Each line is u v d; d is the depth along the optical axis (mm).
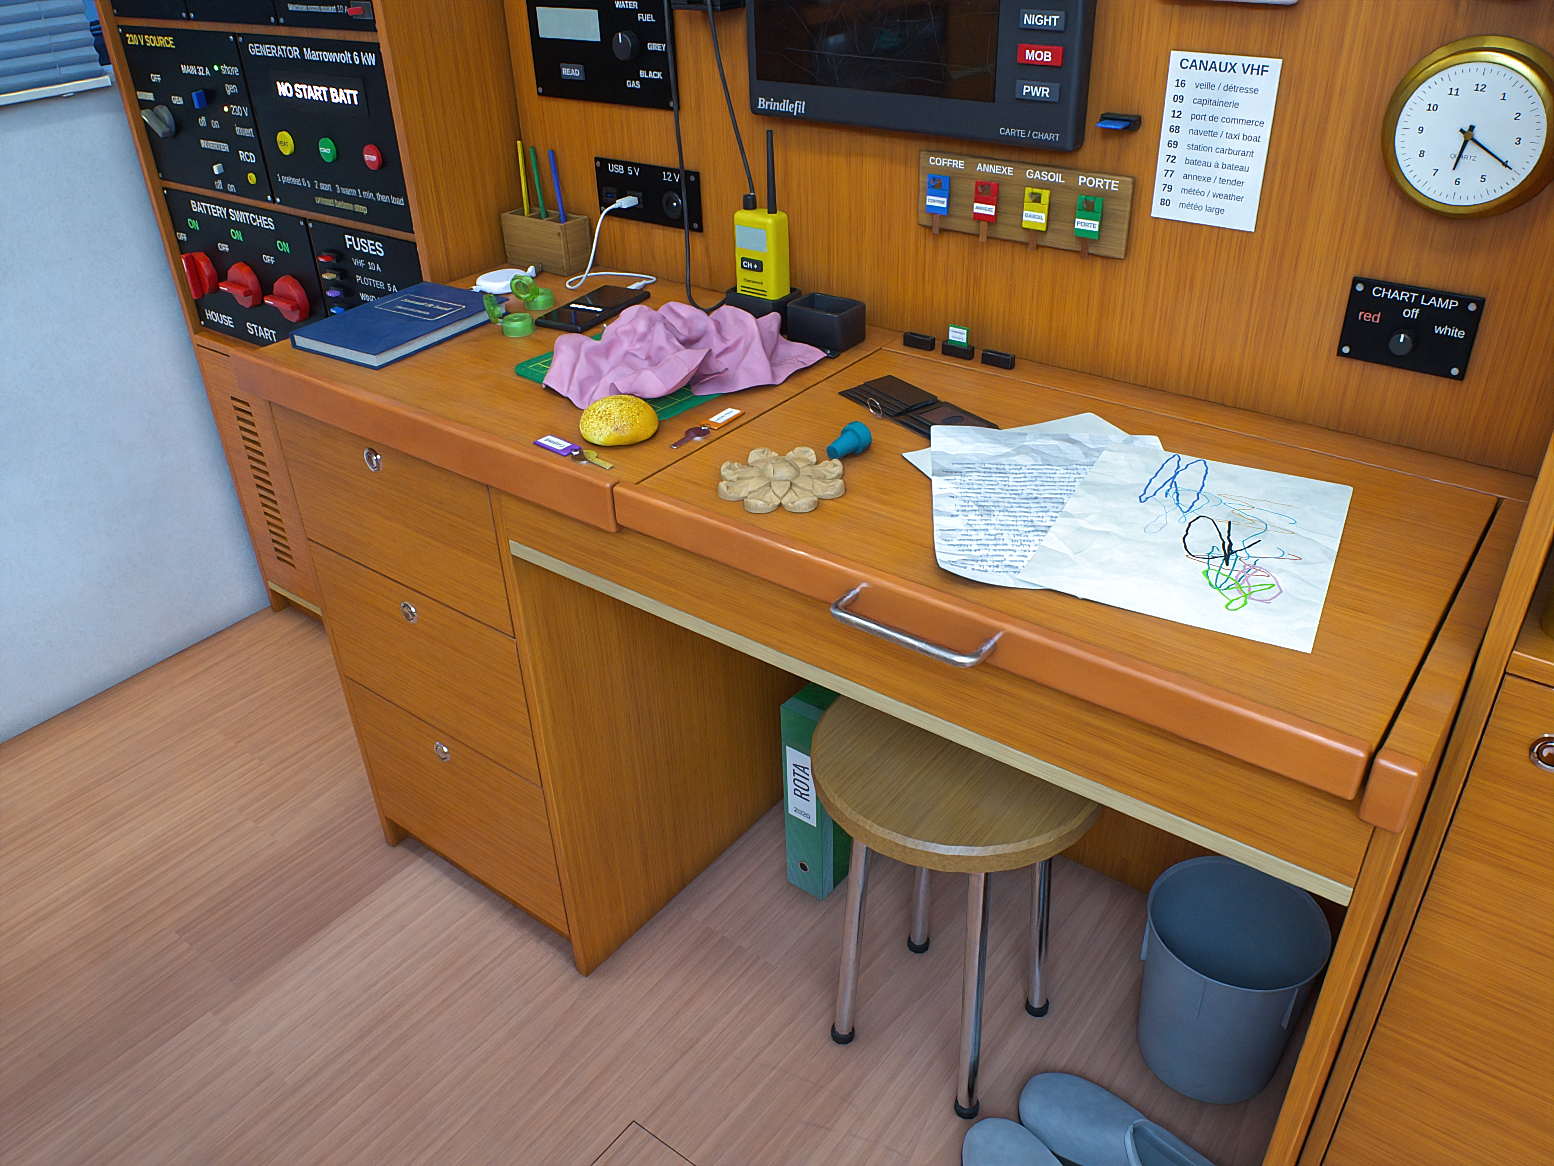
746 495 1043
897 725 1310
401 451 1241
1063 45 1092
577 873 1511
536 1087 1457
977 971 1291
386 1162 1375
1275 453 1090
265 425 2071
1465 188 943
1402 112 947
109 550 2123
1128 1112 1322
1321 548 942
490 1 1528
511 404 1241
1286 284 1096
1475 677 808
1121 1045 1482
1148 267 1170
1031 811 1188
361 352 1345
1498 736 816
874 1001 1553
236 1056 1504
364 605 1510
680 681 1565
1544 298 970
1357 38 970
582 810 1480
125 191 1956
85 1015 1563
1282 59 1012
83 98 1860
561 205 1609
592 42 1469
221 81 1712
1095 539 958
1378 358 1068
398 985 1597
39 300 1901
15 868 1801
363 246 1675
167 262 2050
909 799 1209
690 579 1080
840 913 1684
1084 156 1160
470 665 1407
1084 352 1254
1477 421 1045
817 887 1697
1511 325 995
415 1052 1505
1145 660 824
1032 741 912
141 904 1733
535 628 1311
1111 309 1214
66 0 1779
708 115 1417
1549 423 1009
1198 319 1162
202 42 1699
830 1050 1491
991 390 1233
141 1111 1438
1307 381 1123
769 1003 1556
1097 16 1092
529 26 1521
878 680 987
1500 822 843
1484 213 963
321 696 2158
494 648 1354
